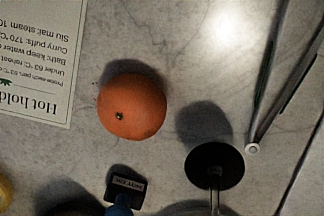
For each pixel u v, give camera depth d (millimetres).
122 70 468
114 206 481
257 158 506
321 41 411
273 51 424
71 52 463
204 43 446
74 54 463
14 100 497
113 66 467
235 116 482
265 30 433
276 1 419
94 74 474
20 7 444
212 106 479
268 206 537
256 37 438
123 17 440
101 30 449
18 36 460
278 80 457
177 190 538
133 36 449
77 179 545
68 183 549
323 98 462
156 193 544
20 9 445
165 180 533
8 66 477
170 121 493
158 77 468
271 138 491
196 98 476
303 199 513
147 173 530
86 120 502
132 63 463
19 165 542
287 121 479
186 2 427
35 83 484
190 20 436
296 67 449
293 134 486
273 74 455
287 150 497
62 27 450
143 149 514
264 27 432
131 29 446
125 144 513
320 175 495
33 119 507
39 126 512
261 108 451
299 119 477
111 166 530
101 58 464
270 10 424
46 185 554
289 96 446
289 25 429
